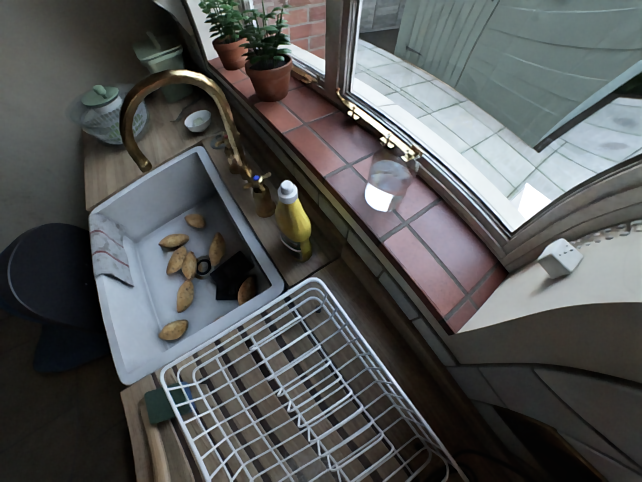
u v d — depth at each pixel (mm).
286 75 490
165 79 290
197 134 737
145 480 336
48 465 997
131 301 606
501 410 270
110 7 681
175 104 842
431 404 399
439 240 376
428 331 371
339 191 417
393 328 470
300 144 471
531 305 190
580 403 167
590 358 149
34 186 900
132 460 985
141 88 279
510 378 227
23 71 696
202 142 717
